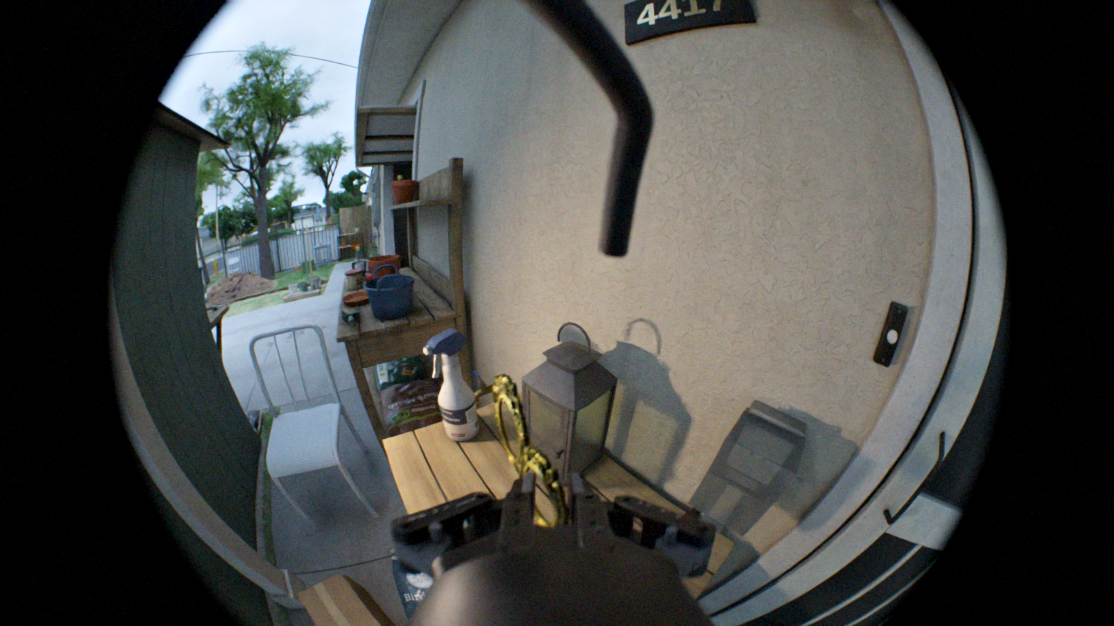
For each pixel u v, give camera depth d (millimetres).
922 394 117
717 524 283
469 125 934
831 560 171
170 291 306
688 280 422
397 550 69
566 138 563
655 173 424
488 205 896
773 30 177
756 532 337
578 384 466
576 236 603
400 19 907
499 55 700
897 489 114
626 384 566
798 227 270
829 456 247
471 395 618
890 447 150
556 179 616
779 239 295
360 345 889
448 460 558
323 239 6183
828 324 255
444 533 87
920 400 119
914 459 104
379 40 1067
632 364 545
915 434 121
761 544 323
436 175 1120
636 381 543
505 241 845
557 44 504
